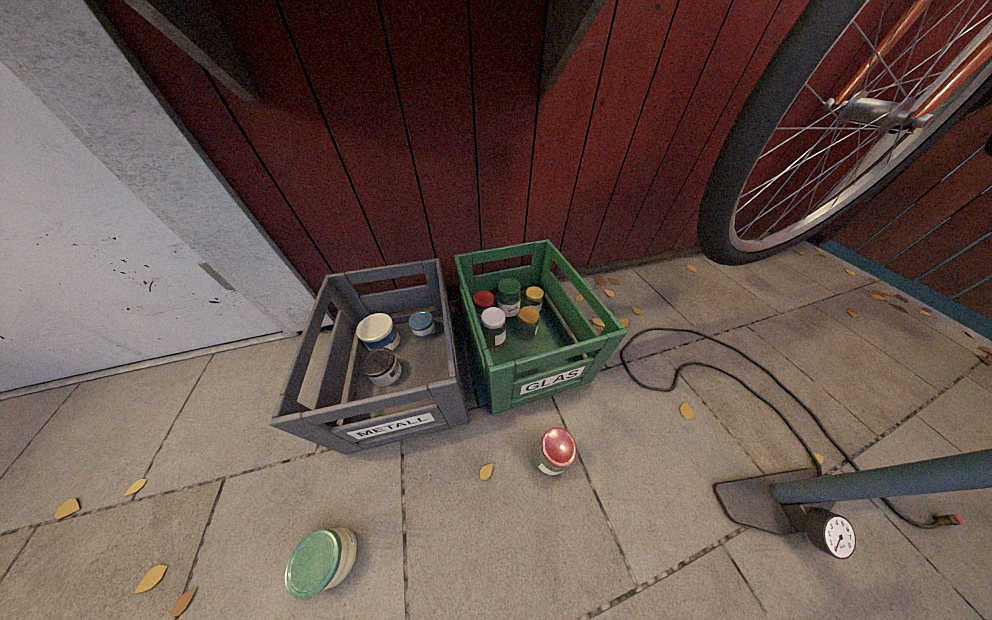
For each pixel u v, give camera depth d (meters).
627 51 0.452
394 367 0.600
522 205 0.642
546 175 0.599
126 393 0.595
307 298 0.632
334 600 0.366
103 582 0.358
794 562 0.393
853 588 0.365
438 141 0.479
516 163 0.557
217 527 0.421
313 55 0.344
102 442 0.510
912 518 0.425
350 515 0.443
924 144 0.395
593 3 0.290
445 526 0.436
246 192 0.442
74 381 0.612
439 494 0.469
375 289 0.703
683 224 0.890
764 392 0.618
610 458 0.515
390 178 0.503
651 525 0.436
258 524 0.428
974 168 0.709
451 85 0.421
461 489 0.476
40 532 0.393
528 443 0.535
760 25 0.472
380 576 0.388
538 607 0.366
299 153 0.426
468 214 0.616
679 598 0.370
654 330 0.765
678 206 0.812
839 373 0.656
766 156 0.755
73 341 0.550
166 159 0.358
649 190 0.727
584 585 0.383
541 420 0.570
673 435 0.547
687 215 0.859
